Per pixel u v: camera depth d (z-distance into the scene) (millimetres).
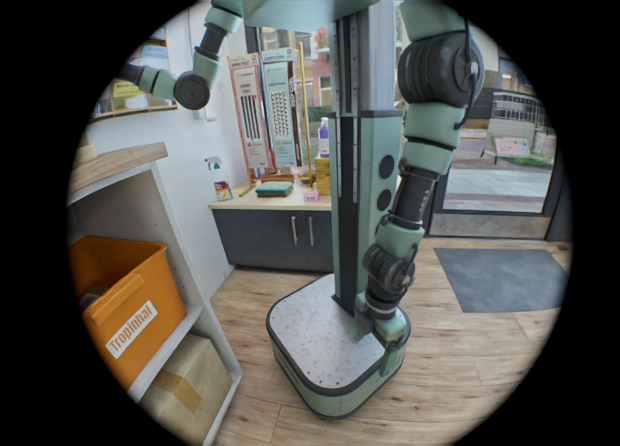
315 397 596
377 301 389
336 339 709
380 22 398
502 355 816
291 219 1138
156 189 434
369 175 522
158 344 463
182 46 920
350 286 751
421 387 764
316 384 584
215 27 477
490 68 1123
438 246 1577
